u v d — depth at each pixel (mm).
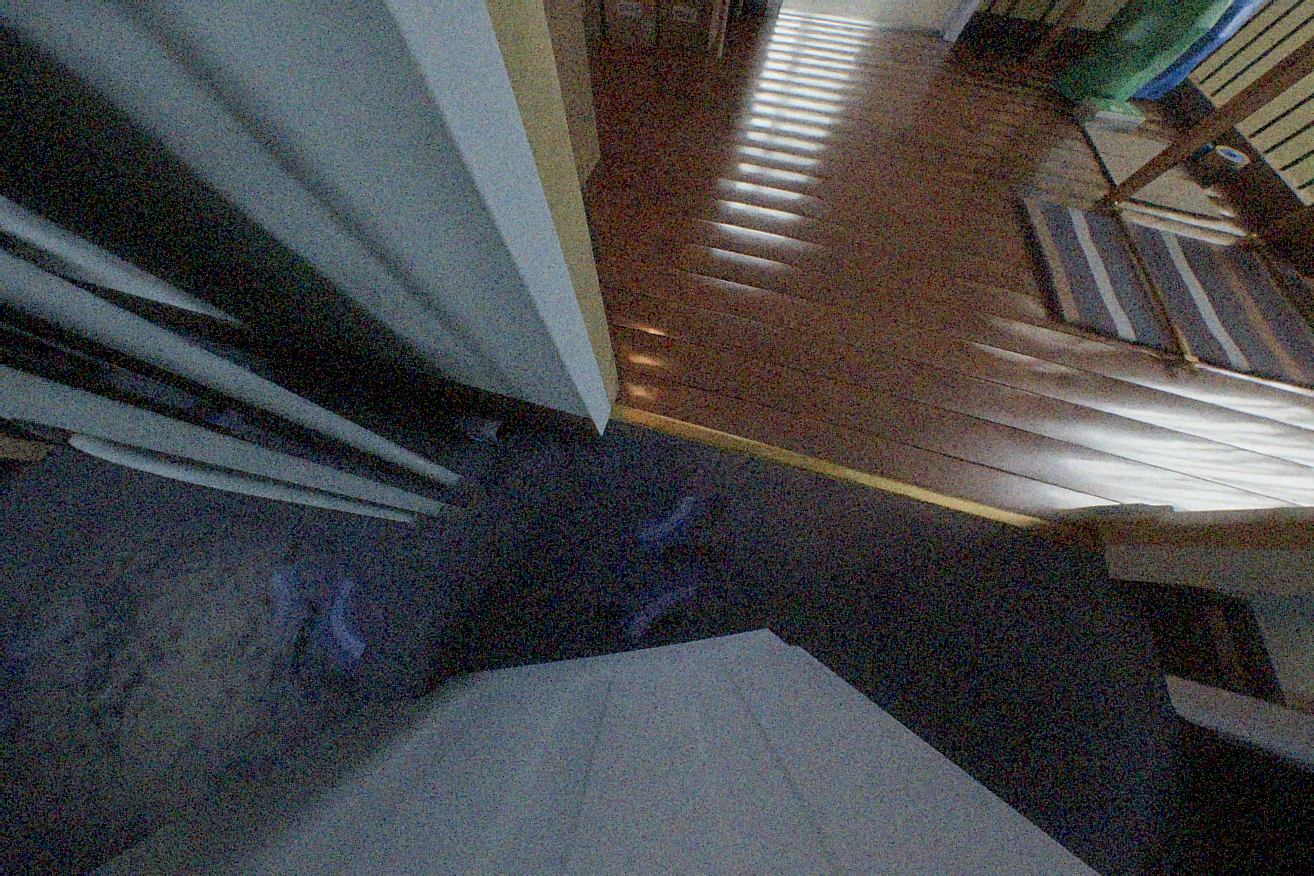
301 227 214
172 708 399
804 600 454
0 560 468
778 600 454
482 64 127
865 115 975
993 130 956
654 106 985
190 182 198
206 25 107
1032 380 595
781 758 195
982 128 959
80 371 587
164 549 477
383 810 194
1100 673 412
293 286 317
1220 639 373
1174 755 376
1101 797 362
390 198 167
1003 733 389
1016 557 472
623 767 207
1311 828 336
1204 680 375
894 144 910
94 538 483
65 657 419
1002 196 820
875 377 595
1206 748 374
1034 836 124
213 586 457
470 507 472
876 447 542
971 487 515
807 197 803
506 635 438
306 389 589
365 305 312
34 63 140
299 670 418
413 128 126
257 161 165
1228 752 371
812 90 1037
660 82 1052
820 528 492
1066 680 410
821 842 140
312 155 152
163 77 131
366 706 344
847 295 673
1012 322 650
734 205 787
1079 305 656
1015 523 489
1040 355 618
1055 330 644
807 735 212
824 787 168
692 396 579
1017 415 565
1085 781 368
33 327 328
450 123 122
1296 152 1185
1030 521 490
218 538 484
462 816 181
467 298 245
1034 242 738
